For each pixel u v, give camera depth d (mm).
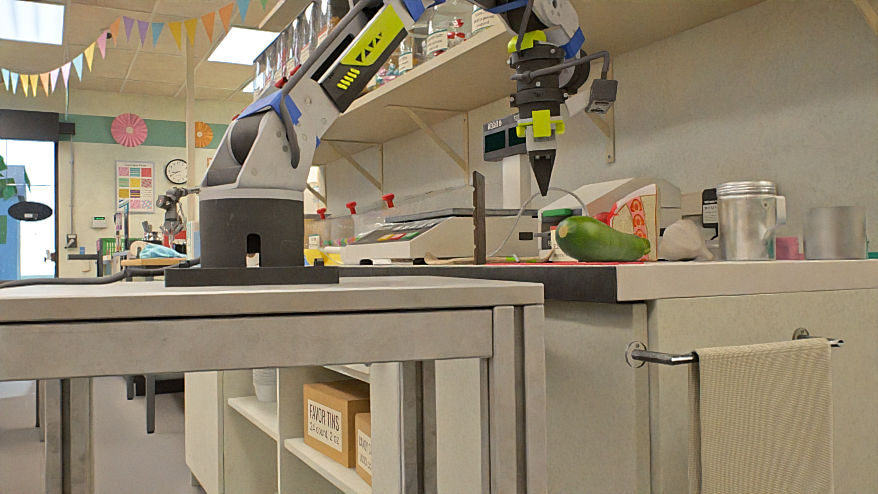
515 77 1011
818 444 707
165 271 612
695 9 1259
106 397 4986
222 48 7090
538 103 1002
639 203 1028
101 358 491
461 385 977
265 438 2455
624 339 700
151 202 9051
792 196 1181
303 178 699
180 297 502
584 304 752
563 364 783
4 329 477
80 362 487
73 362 486
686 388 704
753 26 1244
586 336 749
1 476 3139
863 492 819
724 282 730
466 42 1487
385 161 2603
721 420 650
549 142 990
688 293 708
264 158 668
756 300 749
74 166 8685
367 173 2605
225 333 511
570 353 772
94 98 8800
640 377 692
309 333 525
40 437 3741
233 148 707
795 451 692
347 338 531
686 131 1376
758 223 924
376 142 2608
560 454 788
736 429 657
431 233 1171
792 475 689
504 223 1233
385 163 2603
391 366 1176
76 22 6330
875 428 831
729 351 658
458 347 552
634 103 1497
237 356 512
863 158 1078
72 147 8681
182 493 2866
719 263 728
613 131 1549
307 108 710
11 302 476
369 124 2265
